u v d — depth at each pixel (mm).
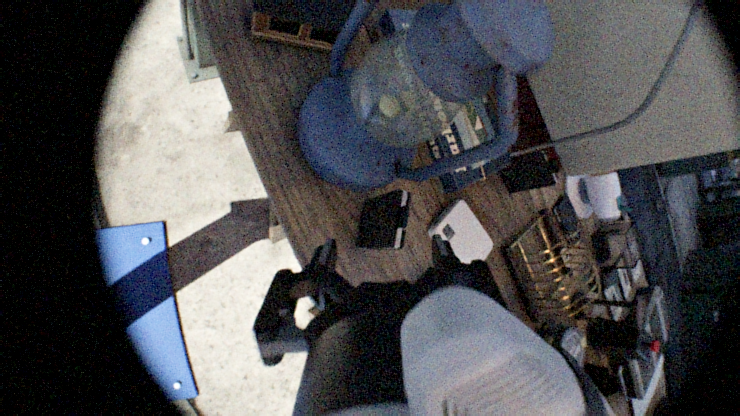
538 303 485
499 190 478
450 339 57
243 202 910
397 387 87
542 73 401
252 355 839
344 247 317
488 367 55
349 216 327
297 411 90
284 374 878
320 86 289
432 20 175
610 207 553
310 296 192
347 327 114
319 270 189
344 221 322
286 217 289
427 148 394
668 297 3029
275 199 286
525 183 456
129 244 696
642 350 480
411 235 368
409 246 364
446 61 175
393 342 105
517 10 140
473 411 59
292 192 297
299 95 318
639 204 2844
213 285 818
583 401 70
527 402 60
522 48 144
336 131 280
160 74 816
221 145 899
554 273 525
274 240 897
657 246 3003
